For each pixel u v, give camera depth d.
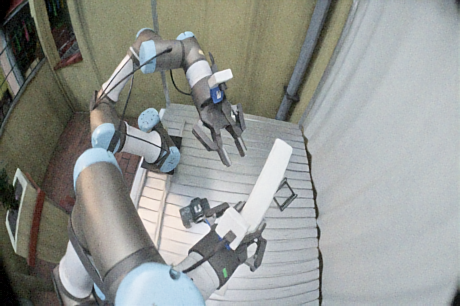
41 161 0.786
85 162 0.091
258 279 0.468
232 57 1.108
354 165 0.451
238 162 0.720
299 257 0.522
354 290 0.274
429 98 0.121
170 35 0.953
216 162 0.703
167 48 0.255
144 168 0.602
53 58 0.757
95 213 0.074
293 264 0.505
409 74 0.185
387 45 0.257
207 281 0.155
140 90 1.335
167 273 0.070
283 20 0.852
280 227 0.586
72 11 0.486
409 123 0.202
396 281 0.135
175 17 0.852
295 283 0.471
